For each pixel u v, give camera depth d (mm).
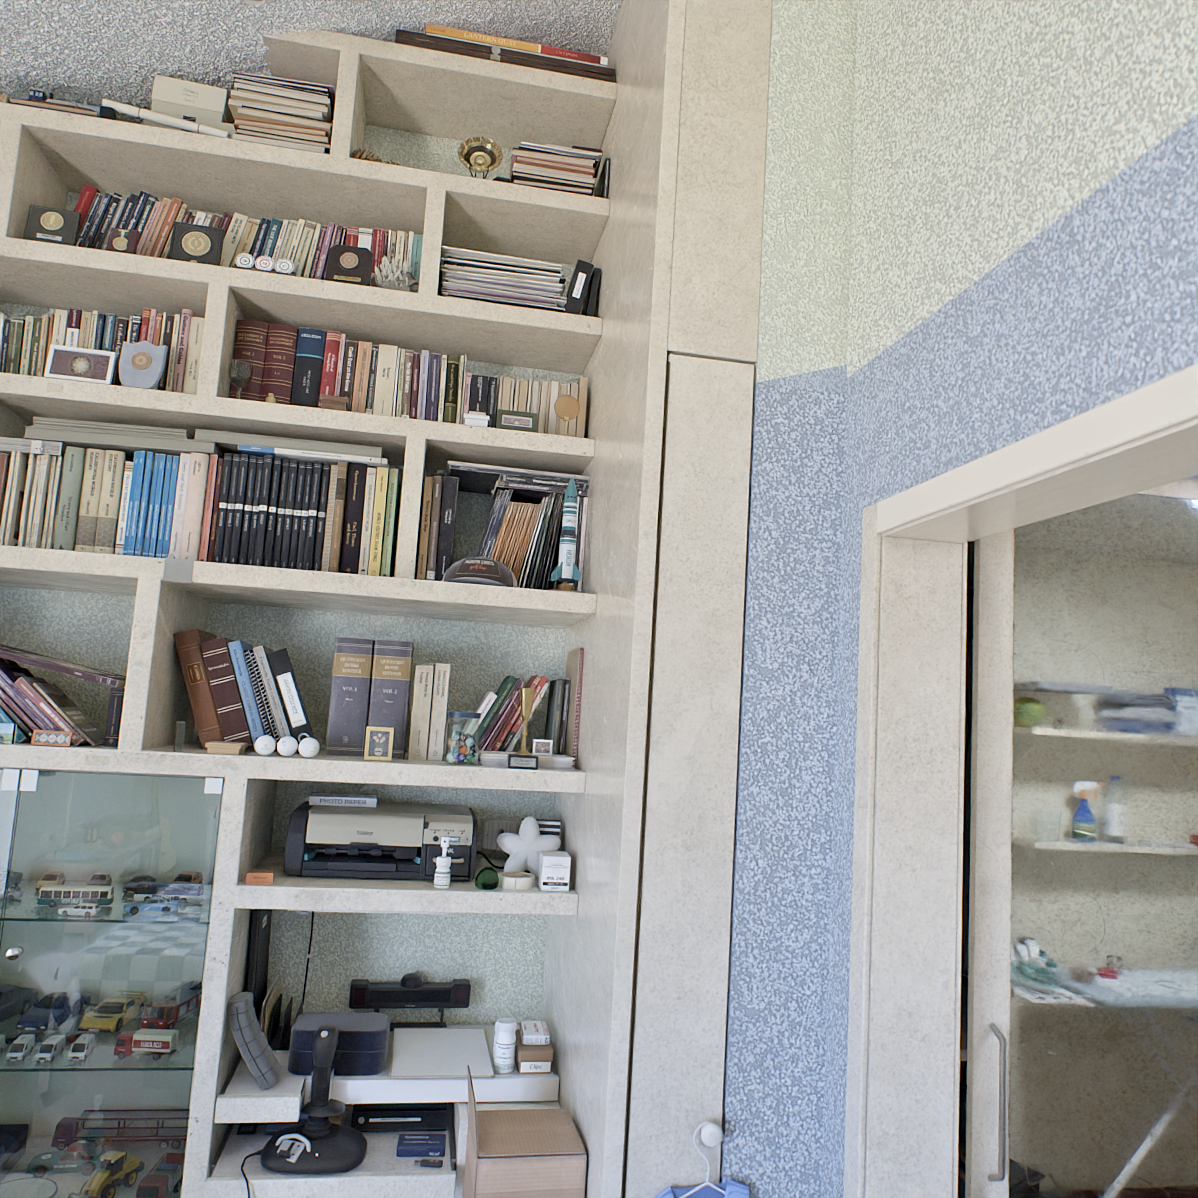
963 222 1501
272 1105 1922
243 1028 1955
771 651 1799
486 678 2548
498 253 2671
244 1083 1986
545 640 2589
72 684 2356
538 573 2358
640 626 1759
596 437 2351
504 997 2471
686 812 1738
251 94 2307
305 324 2441
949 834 1646
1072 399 1205
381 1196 1896
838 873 1746
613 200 2390
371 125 2648
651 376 1814
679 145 1878
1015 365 1331
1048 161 1294
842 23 1974
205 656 2121
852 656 1764
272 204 2477
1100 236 1177
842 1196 1631
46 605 2363
